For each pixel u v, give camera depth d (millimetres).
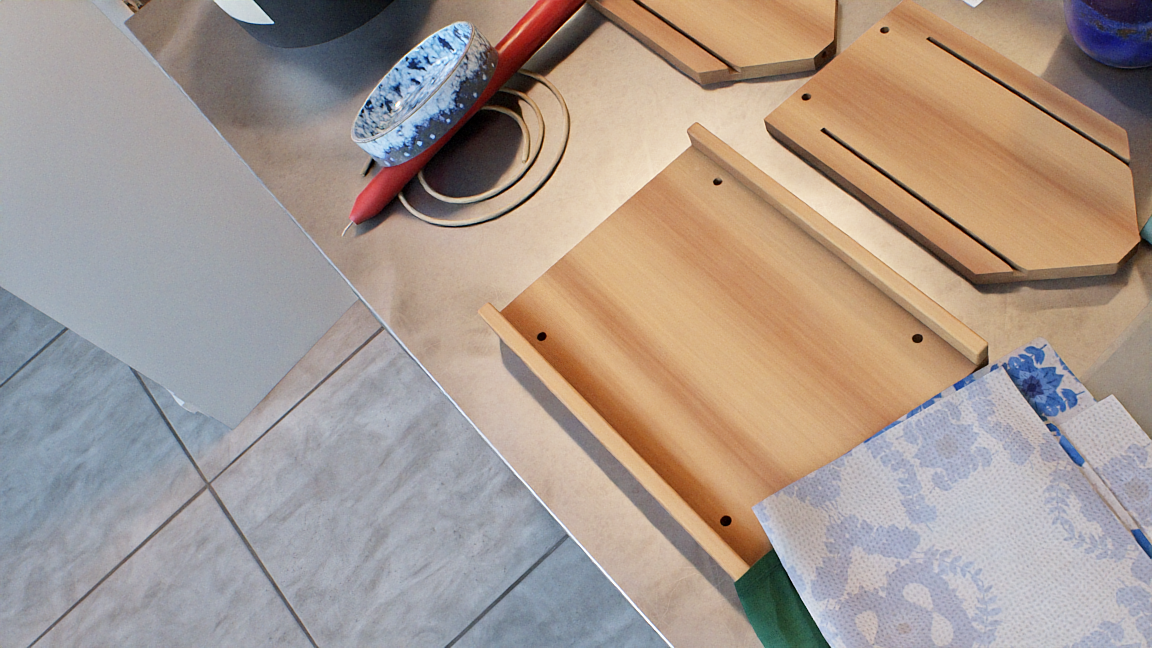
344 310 1604
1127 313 459
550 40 599
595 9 602
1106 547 407
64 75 1090
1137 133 496
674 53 561
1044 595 405
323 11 617
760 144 537
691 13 571
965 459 432
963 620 409
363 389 1542
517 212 550
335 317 1597
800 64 546
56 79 1086
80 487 1577
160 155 1229
